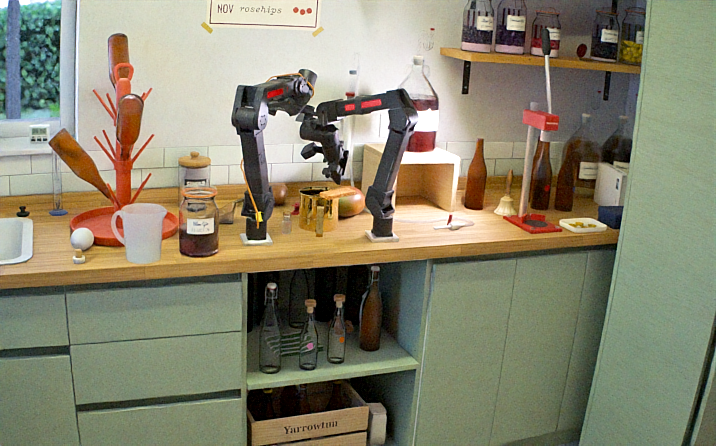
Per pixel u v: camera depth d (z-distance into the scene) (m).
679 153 2.243
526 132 3.136
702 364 2.189
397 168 2.353
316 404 2.851
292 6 2.626
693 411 2.243
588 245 2.626
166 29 2.492
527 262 2.571
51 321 2.032
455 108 2.982
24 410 2.073
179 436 2.285
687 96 2.187
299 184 2.816
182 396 2.302
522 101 3.085
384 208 2.433
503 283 2.559
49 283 1.980
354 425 2.583
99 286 2.105
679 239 2.268
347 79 2.786
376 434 2.696
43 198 2.482
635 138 2.427
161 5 2.460
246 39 2.605
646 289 2.422
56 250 2.130
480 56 2.694
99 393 2.147
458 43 2.904
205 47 2.561
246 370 2.327
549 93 2.583
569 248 2.684
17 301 1.979
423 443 2.643
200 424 2.300
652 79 2.324
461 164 3.059
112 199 2.307
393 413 2.746
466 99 2.988
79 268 2.011
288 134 2.767
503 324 2.612
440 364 2.563
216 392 2.341
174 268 2.103
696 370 2.213
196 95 2.601
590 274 2.697
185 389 2.246
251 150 2.185
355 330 2.753
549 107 2.587
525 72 3.051
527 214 2.757
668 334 2.330
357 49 2.764
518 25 2.781
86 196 2.538
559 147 3.212
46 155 2.458
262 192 2.256
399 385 2.686
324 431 2.543
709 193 2.137
